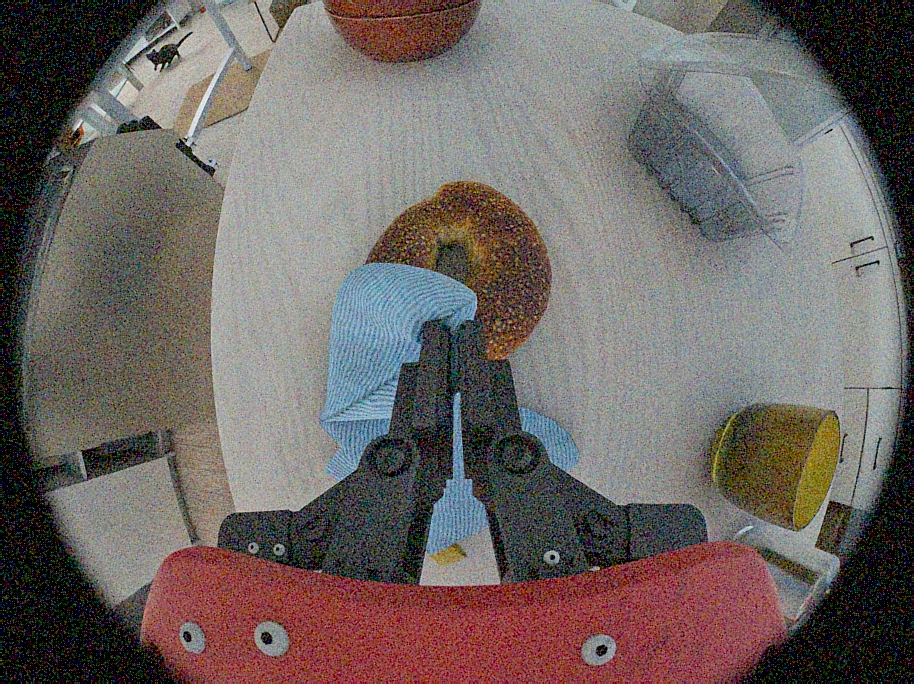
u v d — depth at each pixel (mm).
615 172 176
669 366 166
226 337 155
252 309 157
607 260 170
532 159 174
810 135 599
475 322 87
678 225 176
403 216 143
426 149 171
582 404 162
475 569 150
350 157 169
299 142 168
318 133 169
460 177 170
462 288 95
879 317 347
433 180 169
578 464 158
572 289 167
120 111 371
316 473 151
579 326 165
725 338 170
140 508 580
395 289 98
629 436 161
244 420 151
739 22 555
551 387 162
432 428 59
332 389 121
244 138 167
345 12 115
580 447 159
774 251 182
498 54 183
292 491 149
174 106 1029
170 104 1030
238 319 156
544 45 188
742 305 174
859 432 409
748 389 168
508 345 137
